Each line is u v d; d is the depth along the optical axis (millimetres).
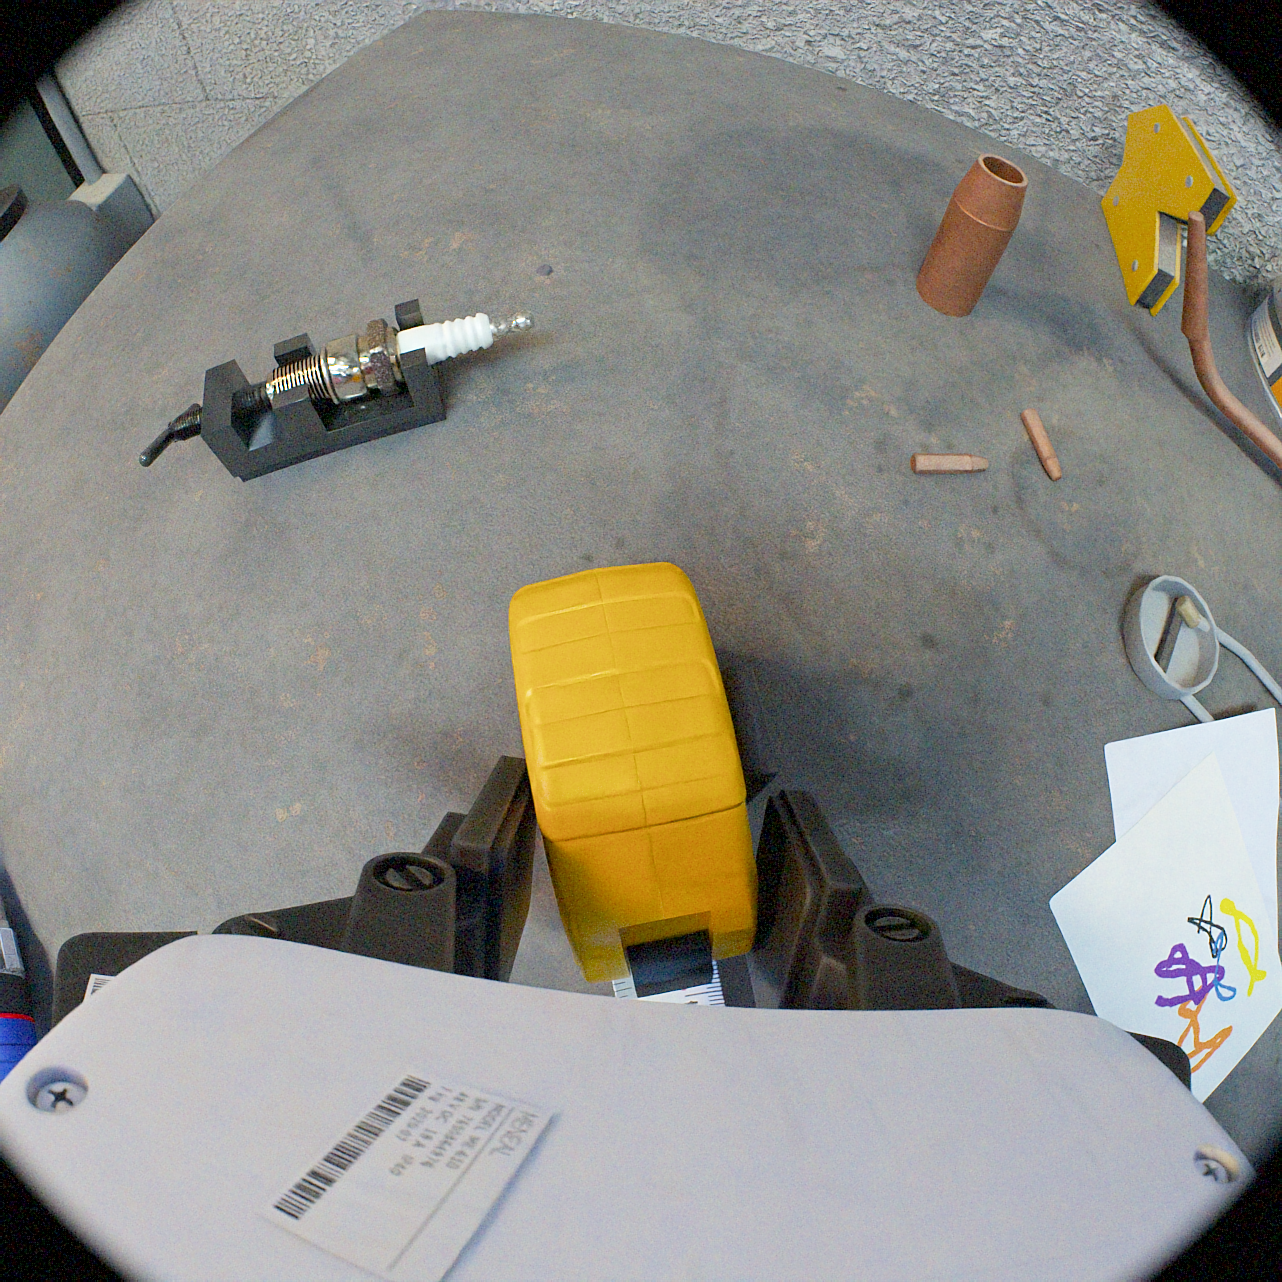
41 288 339
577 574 131
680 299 221
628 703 109
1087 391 218
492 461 201
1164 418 217
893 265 231
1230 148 202
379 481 198
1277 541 204
